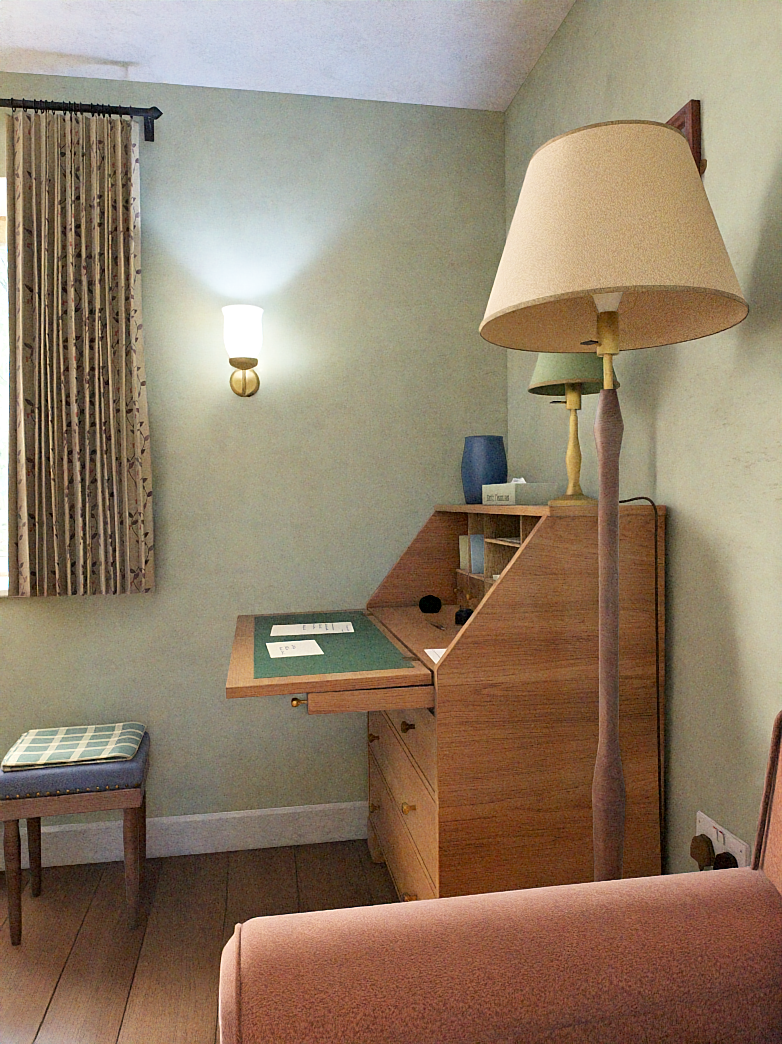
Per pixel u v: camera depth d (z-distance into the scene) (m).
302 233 2.242
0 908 1.923
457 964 0.747
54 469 2.021
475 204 2.337
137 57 2.027
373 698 1.358
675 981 0.776
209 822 2.227
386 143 2.281
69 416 2.045
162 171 2.164
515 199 2.267
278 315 2.236
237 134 2.199
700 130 1.321
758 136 1.169
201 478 2.209
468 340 2.346
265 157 2.216
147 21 1.873
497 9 1.846
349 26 1.909
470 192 2.333
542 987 0.749
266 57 2.039
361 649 1.605
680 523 1.414
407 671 1.392
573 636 1.400
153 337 2.173
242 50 2.005
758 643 1.196
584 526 1.398
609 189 0.982
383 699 1.361
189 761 2.226
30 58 2.018
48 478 2.022
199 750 2.231
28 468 2.011
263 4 1.817
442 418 2.338
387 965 0.739
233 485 2.227
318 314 2.258
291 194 2.233
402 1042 0.722
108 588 2.070
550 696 1.395
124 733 1.957
